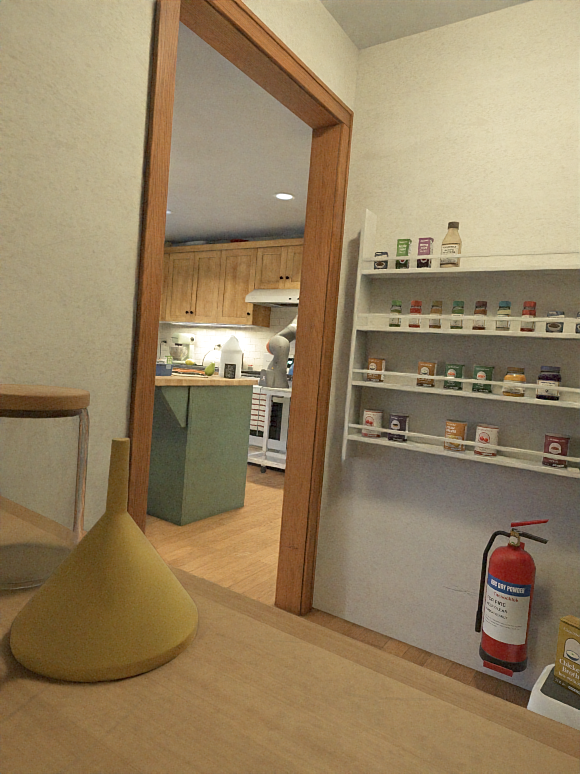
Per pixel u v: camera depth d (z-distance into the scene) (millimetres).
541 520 1697
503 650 1697
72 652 299
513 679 1838
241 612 389
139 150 1289
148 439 1385
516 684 1832
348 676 320
